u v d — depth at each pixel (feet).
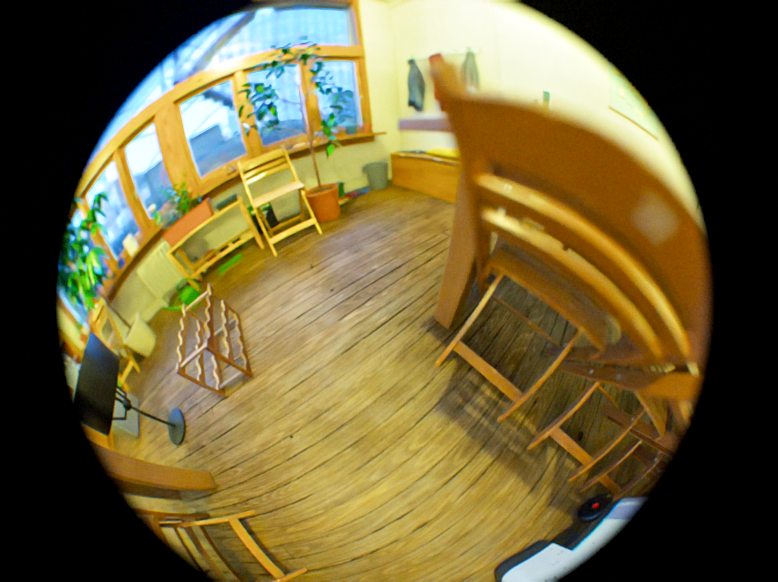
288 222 4.965
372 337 2.667
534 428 1.552
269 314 3.078
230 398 2.048
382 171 6.220
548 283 1.191
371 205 5.746
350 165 6.312
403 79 4.059
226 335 2.192
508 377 2.073
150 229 2.360
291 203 5.851
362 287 3.318
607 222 0.507
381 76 3.856
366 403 2.075
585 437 1.150
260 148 3.900
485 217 0.816
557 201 0.754
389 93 4.664
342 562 0.588
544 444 1.364
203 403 1.914
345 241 4.365
